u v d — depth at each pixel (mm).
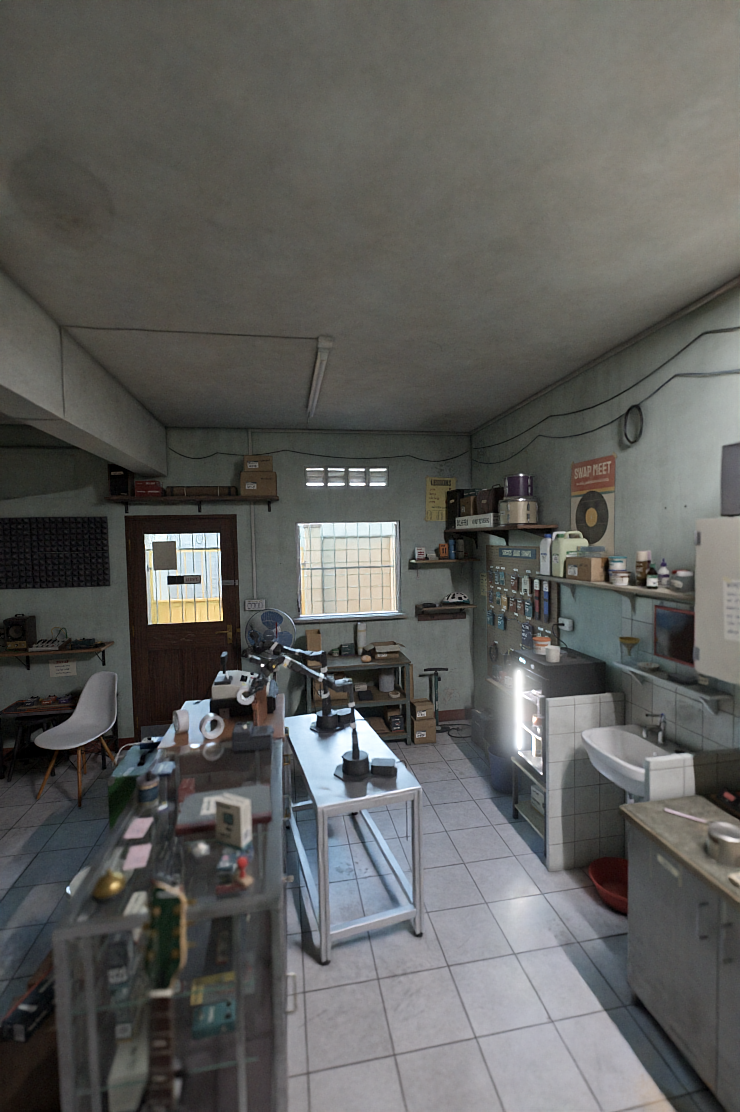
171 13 932
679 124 1211
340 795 2135
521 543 3814
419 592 4738
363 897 2483
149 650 4336
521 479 3416
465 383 3234
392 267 1828
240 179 1366
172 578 4337
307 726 2934
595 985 1969
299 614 4574
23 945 2226
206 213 1505
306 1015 1871
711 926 1496
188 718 2371
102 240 1627
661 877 1695
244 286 1942
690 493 2218
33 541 4106
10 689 4137
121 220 1528
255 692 2229
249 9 928
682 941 1610
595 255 1777
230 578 4422
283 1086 1302
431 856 2791
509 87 1102
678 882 1620
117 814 2348
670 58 1041
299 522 4540
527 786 3547
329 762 2454
